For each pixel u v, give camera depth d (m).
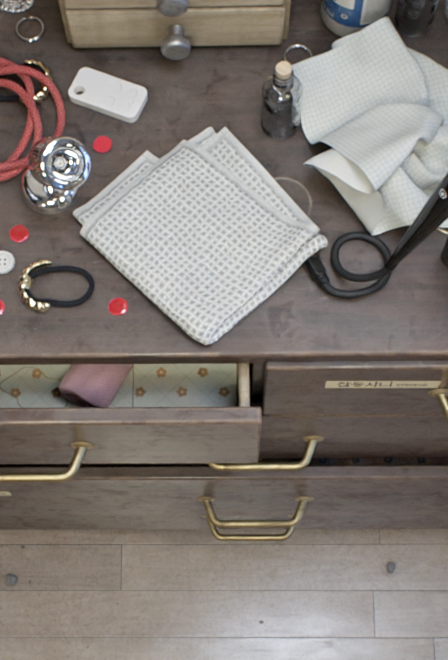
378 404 1.255
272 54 1.239
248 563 1.905
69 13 1.185
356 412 1.282
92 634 1.879
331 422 1.317
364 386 1.198
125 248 1.154
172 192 1.170
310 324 1.146
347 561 1.900
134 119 1.215
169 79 1.234
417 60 1.215
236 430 1.160
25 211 1.193
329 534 1.914
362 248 1.168
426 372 1.158
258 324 1.148
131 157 1.208
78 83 1.224
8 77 1.241
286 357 1.143
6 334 1.154
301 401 1.247
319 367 1.152
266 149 1.205
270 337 1.143
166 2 1.123
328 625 1.871
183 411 1.143
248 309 1.143
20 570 1.914
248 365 1.184
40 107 1.229
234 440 1.193
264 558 1.906
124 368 1.256
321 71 1.208
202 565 1.906
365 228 1.175
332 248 1.162
